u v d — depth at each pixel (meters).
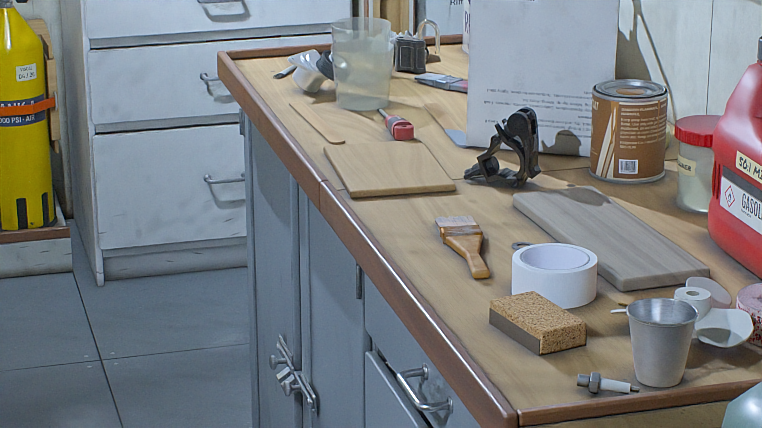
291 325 2.976
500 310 2.003
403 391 2.363
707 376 1.889
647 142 2.489
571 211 2.341
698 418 1.828
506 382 1.877
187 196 4.635
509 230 2.325
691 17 2.693
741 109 2.188
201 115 4.575
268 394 3.271
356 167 2.543
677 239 2.290
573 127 2.617
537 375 1.893
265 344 3.254
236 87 3.022
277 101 2.920
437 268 2.195
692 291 1.997
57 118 4.734
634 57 2.917
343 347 2.644
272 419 3.256
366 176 2.504
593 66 2.580
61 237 4.727
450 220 2.331
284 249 3.004
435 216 2.378
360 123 2.797
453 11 4.628
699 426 1.831
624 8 2.938
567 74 2.593
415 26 4.638
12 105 4.626
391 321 2.333
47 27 4.981
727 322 1.955
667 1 2.771
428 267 2.198
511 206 2.416
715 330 1.953
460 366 1.895
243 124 3.223
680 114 2.764
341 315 2.637
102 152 4.535
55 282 4.698
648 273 2.126
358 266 2.466
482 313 2.057
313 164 2.544
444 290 2.125
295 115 2.841
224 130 4.605
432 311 2.022
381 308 2.378
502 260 2.220
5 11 4.609
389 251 2.252
